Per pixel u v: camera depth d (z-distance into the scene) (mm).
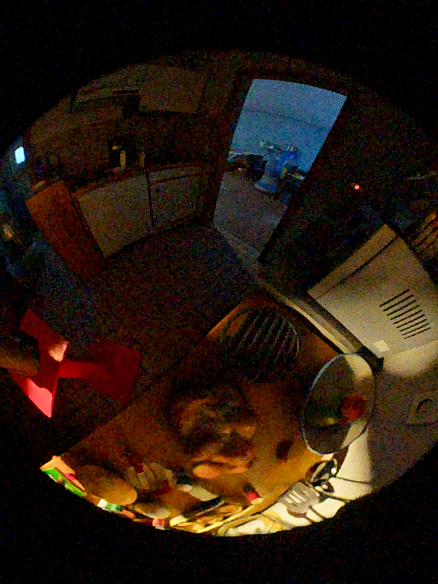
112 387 743
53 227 550
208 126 770
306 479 85
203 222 1790
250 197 2675
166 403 209
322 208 883
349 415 152
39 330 281
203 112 648
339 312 302
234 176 3449
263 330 326
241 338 307
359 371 250
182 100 448
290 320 353
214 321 1201
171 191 1211
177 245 1553
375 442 92
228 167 3615
